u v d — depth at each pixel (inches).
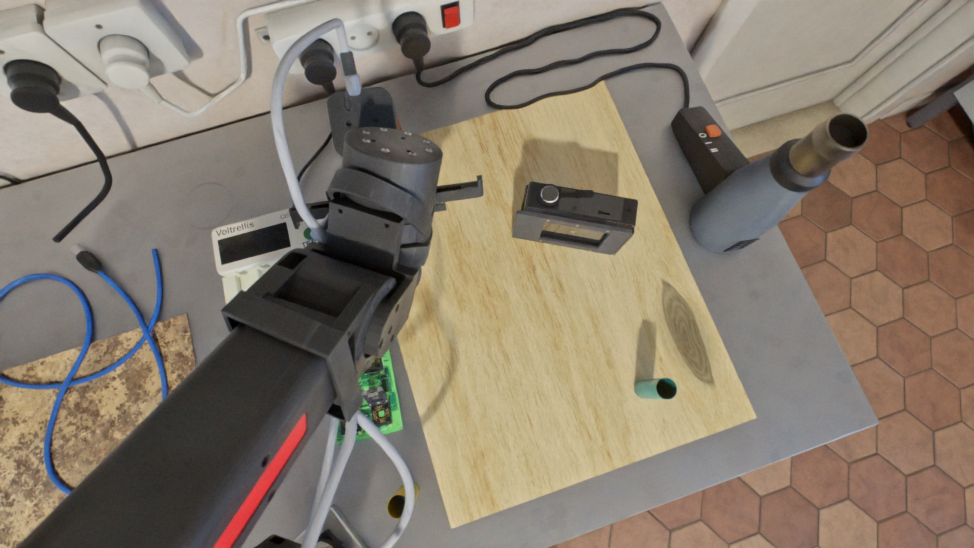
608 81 25.36
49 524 6.12
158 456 7.02
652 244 22.94
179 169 24.04
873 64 57.31
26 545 5.91
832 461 52.93
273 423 7.84
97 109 21.89
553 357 21.57
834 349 21.76
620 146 24.28
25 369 21.47
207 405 7.79
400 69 25.83
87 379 21.15
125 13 16.66
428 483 20.32
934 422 53.99
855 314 57.12
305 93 25.23
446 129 24.52
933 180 61.58
